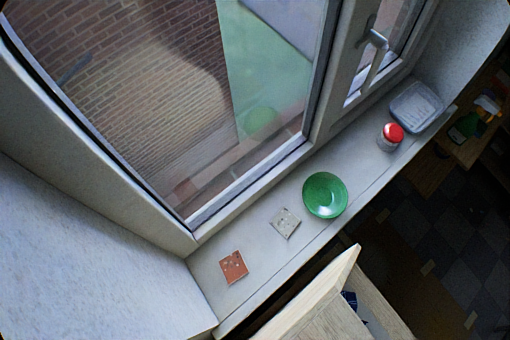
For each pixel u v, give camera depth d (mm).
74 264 198
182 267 586
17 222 157
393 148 724
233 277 616
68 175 239
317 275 667
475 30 608
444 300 1467
